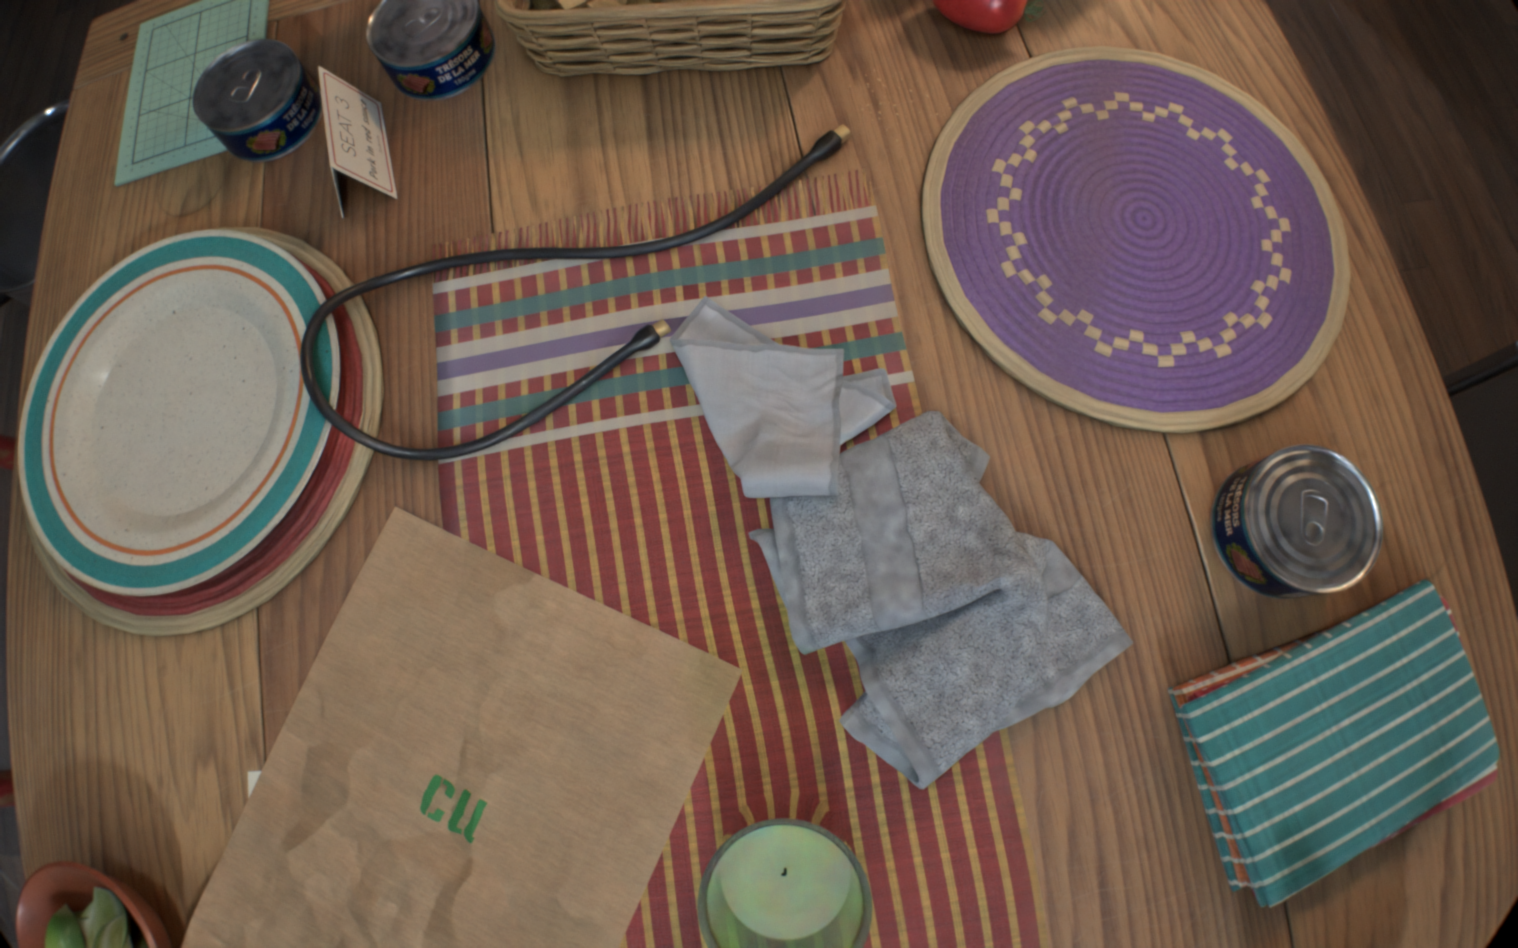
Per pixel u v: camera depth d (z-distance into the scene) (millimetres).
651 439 467
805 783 412
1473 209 1289
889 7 544
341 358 487
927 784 378
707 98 530
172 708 440
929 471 426
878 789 409
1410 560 424
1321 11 1420
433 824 415
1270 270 471
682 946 393
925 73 527
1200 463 447
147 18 593
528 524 456
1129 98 508
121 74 577
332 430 475
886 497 423
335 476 467
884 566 412
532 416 465
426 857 411
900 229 496
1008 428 459
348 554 460
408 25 518
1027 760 410
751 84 531
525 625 440
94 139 560
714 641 434
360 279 508
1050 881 393
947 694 387
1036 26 534
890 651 411
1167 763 405
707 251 497
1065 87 513
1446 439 442
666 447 465
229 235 495
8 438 755
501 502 460
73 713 441
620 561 448
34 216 1259
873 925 391
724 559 446
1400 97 1359
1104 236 482
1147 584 431
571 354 483
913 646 401
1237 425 452
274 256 488
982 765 409
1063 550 438
